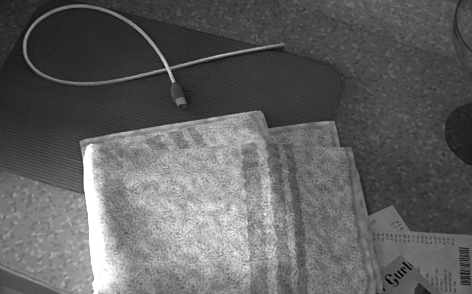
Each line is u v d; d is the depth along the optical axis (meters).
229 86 1.014
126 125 0.988
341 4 1.043
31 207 0.942
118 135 0.973
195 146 0.953
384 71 1.029
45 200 0.946
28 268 0.905
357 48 1.047
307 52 1.045
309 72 1.024
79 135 0.982
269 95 1.007
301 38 1.056
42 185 0.955
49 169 0.960
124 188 0.908
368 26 1.052
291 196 0.904
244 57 1.036
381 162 0.966
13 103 1.006
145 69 1.028
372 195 0.945
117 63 1.033
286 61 1.032
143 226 0.889
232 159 0.925
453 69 1.030
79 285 0.895
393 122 0.993
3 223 0.932
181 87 1.000
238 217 0.890
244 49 1.042
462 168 0.961
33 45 1.048
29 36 1.056
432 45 1.034
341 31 1.061
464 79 1.023
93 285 0.864
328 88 1.012
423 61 1.036
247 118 0.967
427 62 1.036
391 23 1.034
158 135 0.962
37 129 0.987
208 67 1.029
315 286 0.867
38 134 0.984
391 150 0.974
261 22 1.069
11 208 0.941
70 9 1.076
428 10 0.998
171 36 1.053
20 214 0.937
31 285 0.907
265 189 0.906
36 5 1.087
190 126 0.979
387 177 0.956
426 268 0.899
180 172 0.917
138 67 1.030
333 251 0.885
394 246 0.912
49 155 0.969
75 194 0.949
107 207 0.894
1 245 0.919
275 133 0.976
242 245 0.877
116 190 0.906
